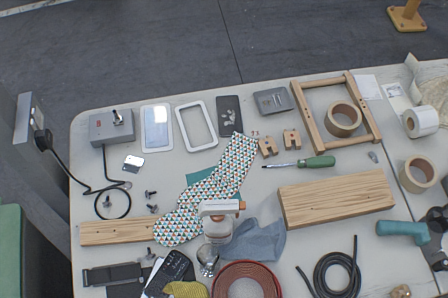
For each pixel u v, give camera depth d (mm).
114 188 1029
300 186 1002
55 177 1056
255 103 1181
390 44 2344
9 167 1908
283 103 1176
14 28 2461
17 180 1870
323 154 1091
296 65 2240
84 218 996
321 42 2340
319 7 2513
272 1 2539
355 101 1168
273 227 981
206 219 855
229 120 1140
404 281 902
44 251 1186
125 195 1030
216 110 1160
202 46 2320
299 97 1158
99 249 954
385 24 2441
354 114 1121
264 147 1078
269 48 2309
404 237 961
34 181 1018
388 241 958
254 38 2353
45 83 2194
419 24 2405
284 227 972
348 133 1095
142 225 968
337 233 973
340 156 1087
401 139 1115
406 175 1004
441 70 1260
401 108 1172
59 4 2571
